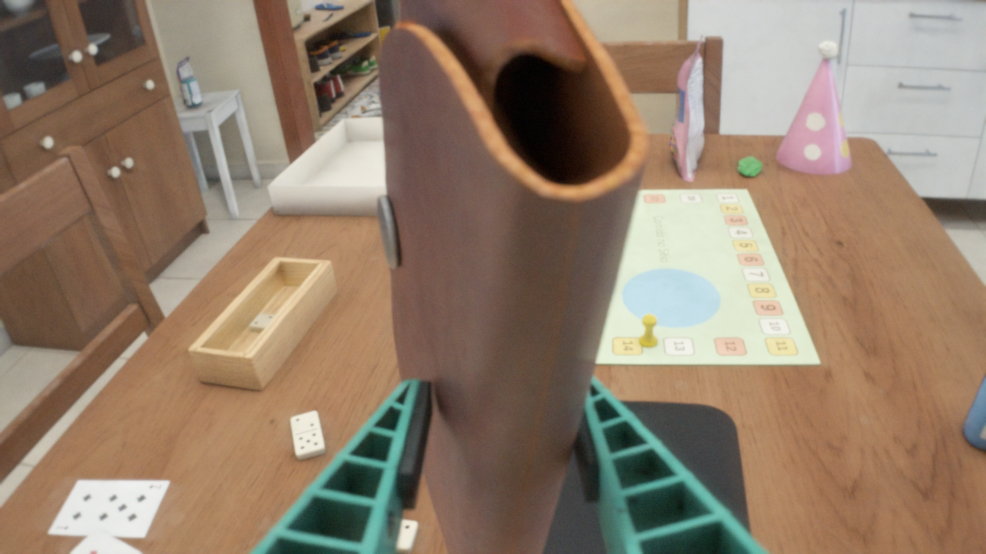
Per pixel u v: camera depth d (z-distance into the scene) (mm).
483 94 82
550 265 71
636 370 604
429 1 97
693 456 511
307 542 78
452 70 75
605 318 82
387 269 792
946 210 2308
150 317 995
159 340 709
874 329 618
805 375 575
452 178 81
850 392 551
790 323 636
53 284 1888
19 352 2053
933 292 657
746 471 494
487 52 80
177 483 531
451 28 89
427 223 102
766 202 853
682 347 622
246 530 487
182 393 630
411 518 488
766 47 1975
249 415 597
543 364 82
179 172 2426
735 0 1921
